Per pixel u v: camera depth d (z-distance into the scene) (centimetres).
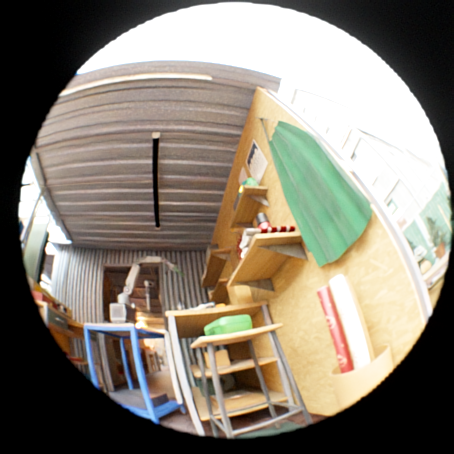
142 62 96.1
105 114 118.9
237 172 170.3
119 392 78.6
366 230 54.0
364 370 28.5
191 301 253.2
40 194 129.1
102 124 126.3
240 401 81.1
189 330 152.2
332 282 48.5
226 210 203.0
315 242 75.9
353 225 54.8
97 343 168.0
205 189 215.2
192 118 147.1
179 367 80.5
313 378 67.7
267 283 114.1
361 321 43.5
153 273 299.5
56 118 96.6
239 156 164.8
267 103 112.7
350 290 50.0
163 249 286.6
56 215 177.1
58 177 145.8
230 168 197.1
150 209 218.7
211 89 130.3
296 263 92.7
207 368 111.3
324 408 51.8
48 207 166.8
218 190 220.0
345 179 57.2
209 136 160.1
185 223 251.9
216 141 170.3
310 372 71.1
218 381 47.3
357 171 65.3
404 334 32.0
